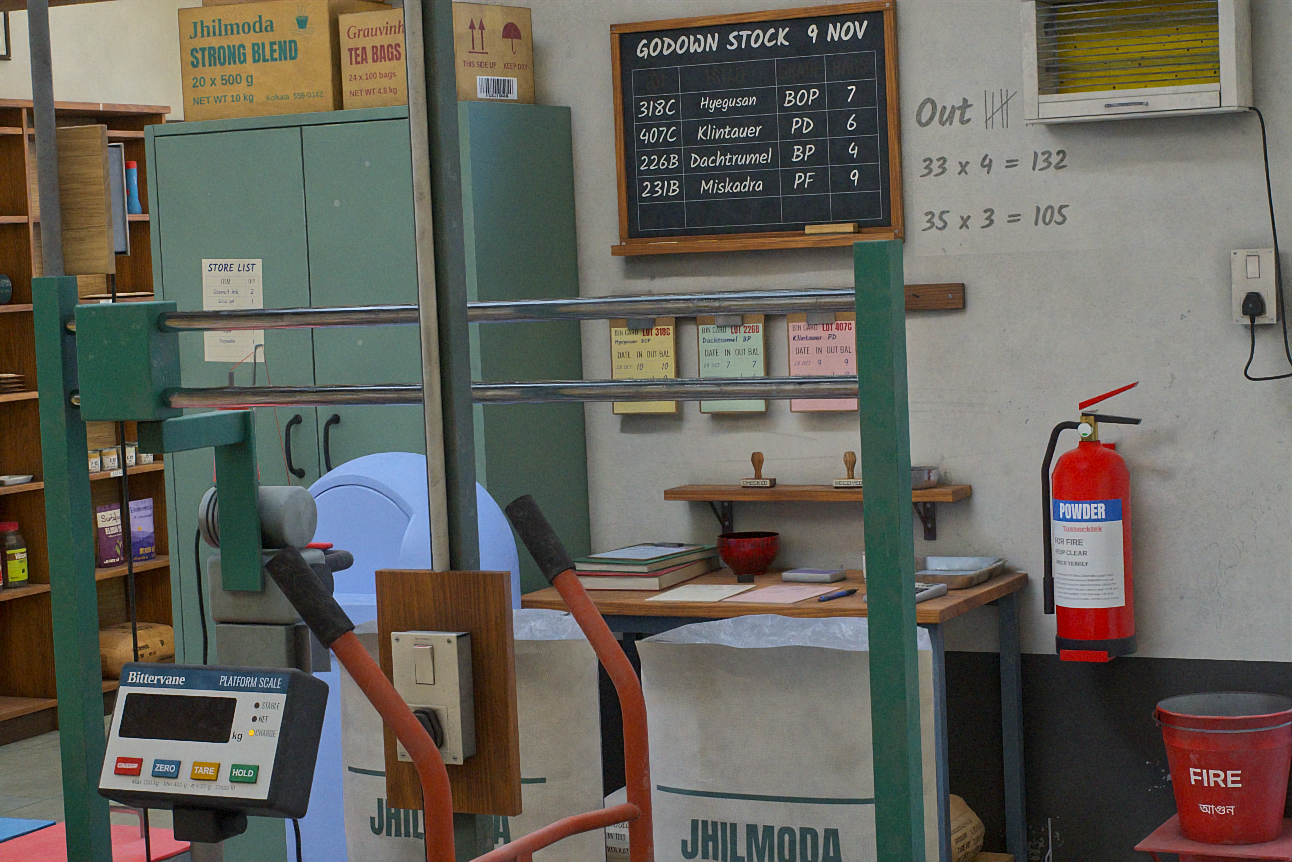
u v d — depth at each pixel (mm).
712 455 5288
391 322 2905
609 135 5332
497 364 5086
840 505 5170
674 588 4995
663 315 2753
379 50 5173
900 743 2658
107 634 8410
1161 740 4913
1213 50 4746
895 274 2633
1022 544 5005
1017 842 5000
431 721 2700
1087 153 4880
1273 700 4759
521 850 2432
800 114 5121
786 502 5222
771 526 5242
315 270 5182
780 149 5147
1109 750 4961
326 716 4589
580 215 5378
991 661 5054
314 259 5181
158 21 8947
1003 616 4973
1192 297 4814
